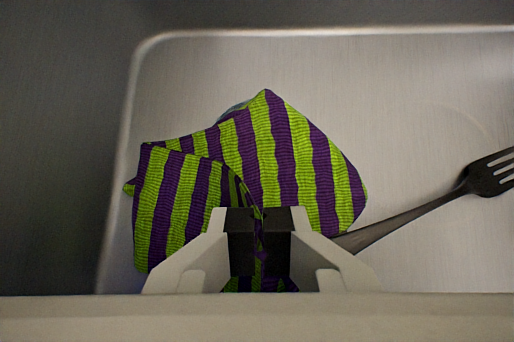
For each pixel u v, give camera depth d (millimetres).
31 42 136
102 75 189
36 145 140
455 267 176
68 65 159
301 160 167
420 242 180
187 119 212
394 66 209
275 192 169
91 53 178
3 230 125
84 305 53
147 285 66
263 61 218
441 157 192
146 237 178
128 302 53
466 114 197
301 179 167
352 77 210
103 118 191
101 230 191
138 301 53
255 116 170
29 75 135
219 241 83
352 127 201
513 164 187
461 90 201
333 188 165
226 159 174
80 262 173
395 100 203
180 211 179
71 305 53
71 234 164
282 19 214
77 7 166
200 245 80
